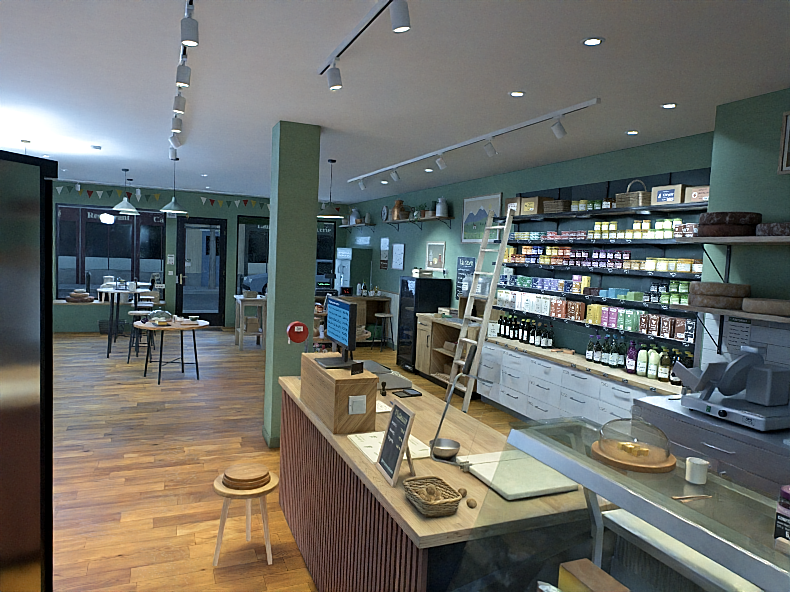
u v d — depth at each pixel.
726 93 3.387
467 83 3.423
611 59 2.909
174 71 3.452
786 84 3.173
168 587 2.815
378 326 10.259
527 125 4.311
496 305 6.661
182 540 3.267
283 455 3.482
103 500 3.723
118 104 4.354
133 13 2.601
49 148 6.665
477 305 7.422
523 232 6.135
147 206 11.155
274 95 3.892
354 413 2.498
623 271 4.774
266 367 5.063
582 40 2.664
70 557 3.040
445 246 8.355
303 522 2.980
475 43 2.776
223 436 5.076
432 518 1.734
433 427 2.648
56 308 10.212
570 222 5.808
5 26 2.836
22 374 1.860
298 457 3.108
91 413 5.570
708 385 3.131
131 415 5.565
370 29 2.661
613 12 2.362
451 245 8.189
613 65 2.996
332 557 2.496
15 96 4.251
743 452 2.834
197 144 5.943
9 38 3.006
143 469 4.259
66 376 7.014
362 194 10.353
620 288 5.166
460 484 2.002
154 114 4.639
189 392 6.525
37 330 1.903
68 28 2.824
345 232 12.790
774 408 3.050
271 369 4.838
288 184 4.708
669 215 4.677
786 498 1.051
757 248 3.389
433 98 3.785
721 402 3.131
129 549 3.146
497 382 6.321
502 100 3.757
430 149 5.623
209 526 3.444
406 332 8.397
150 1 2.463
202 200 11.517
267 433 4.943
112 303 8.500
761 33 2.504
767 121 3.343
